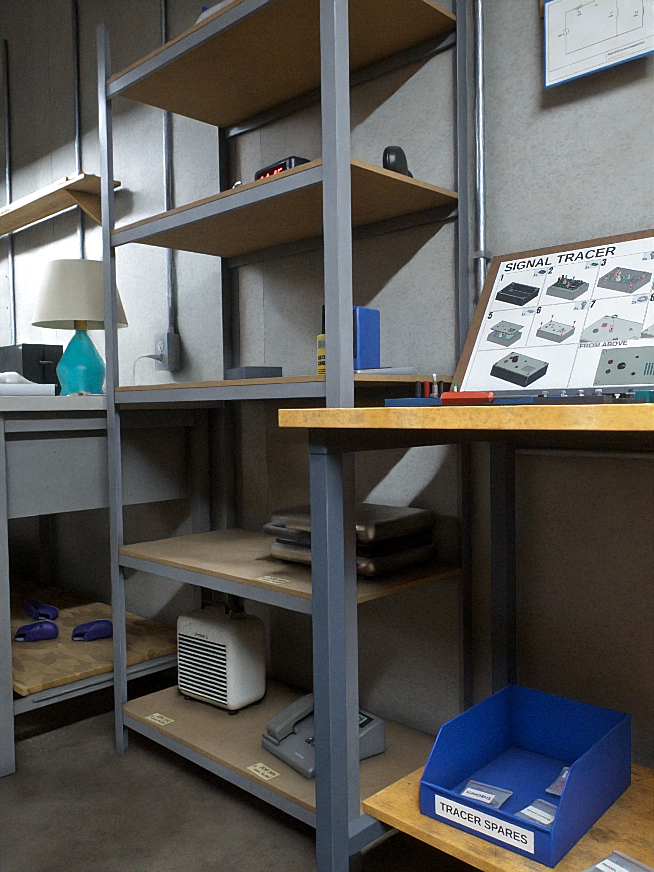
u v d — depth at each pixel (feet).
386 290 5.699
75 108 8.822
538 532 4.881
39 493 6.145
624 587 4.496
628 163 4.386
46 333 9.692
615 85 4.422
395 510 5.227
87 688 6.341
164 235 6.020
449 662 5.417
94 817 5.219
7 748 5.838
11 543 10.708
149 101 6.273
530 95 4.806
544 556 4.858
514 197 4.913
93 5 8.566
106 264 6.033
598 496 4.588
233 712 5.956
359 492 5.970
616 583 4.529
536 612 4.913
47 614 8.127
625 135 4.392
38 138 9.646
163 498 6.995
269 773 4.994
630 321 3.984
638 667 4.455
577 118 4.593
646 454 4.272
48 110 9.425
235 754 5.281
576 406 2.590
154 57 5.466
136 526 8.334
